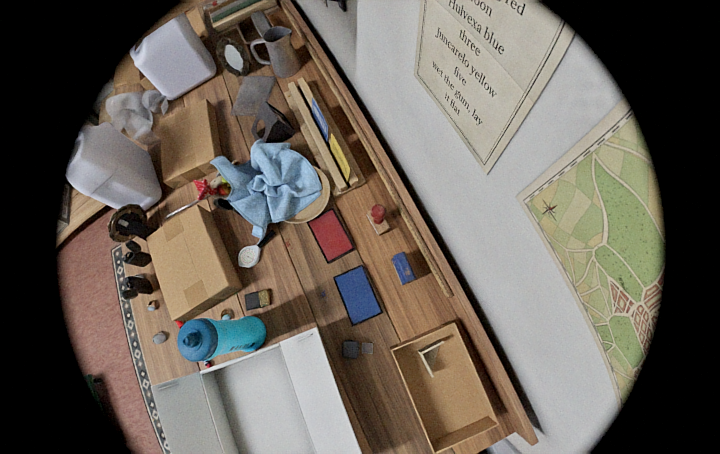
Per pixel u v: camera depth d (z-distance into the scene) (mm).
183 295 533
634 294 162
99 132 482
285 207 586
